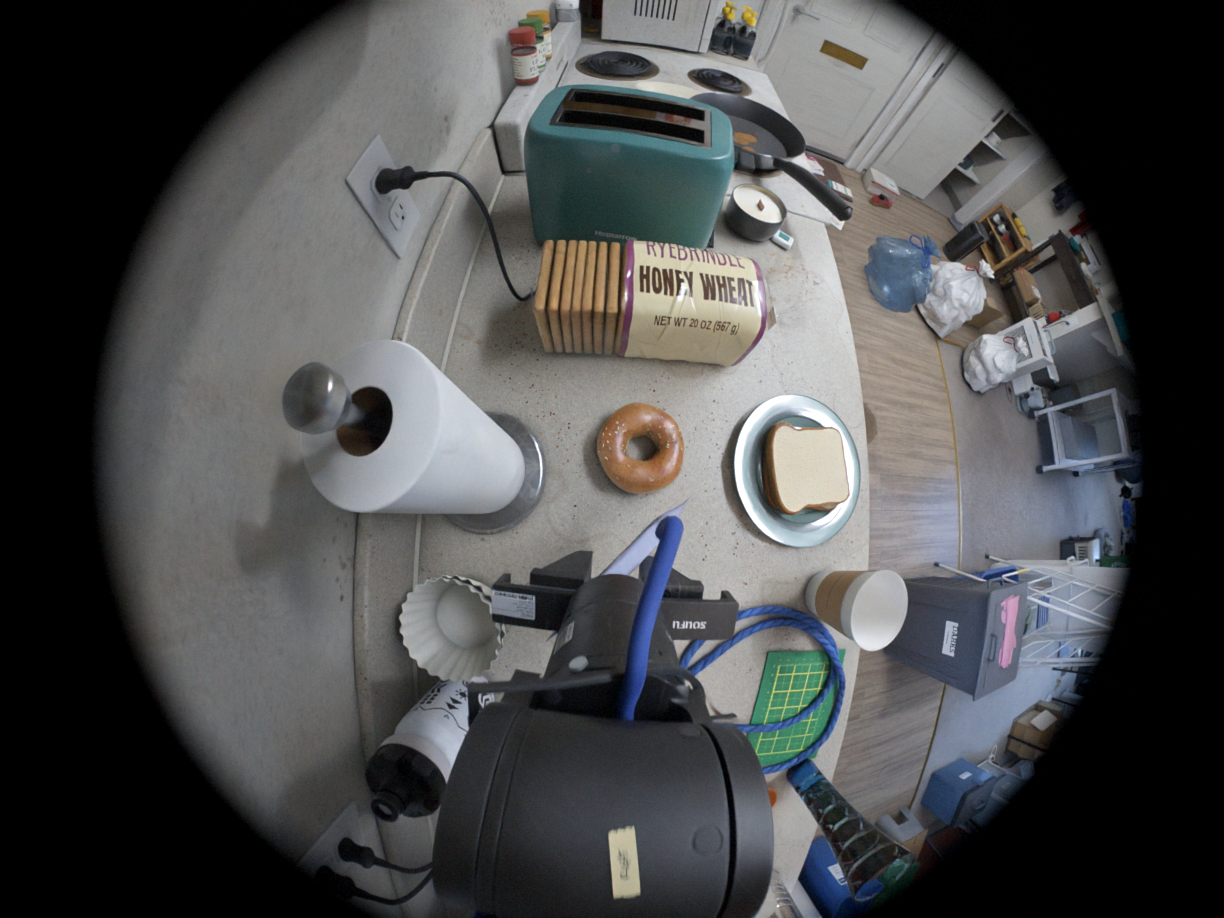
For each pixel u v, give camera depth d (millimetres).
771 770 329
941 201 1994
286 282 163
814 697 360
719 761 58
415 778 163
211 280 105
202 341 109
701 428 418
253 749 113
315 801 147
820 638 367
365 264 245
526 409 407
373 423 160
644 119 282
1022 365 1319
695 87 588
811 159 1810
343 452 154
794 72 1288
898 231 1778
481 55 302
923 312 1581
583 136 268
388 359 165
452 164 345
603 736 66
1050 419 1408
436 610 338
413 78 206
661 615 159
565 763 56
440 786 171
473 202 400
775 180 526
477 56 294
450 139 319
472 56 283
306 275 180
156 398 85
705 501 402
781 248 487
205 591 112
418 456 157
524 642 358
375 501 151
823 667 369
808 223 508
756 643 374
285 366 179
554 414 409
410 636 289
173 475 98
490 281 437
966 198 1846
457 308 424
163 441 91
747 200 446
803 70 1256
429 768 175
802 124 1645
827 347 457
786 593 388
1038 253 1425
